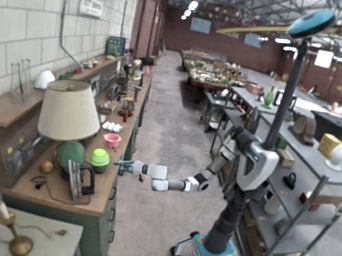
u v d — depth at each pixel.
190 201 2.458
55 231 0.906
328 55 16.144
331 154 1.247
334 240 2.152
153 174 1.046
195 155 3.451
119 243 1.751
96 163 1.164
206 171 1.281
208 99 4.522
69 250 0.840
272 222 1.731
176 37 23.648
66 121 0.874
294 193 1.553
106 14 2.544
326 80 16.214
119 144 1.588
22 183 0.993
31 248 0.772
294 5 12.855
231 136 1.243
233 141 1.235
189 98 6.453
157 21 12.692
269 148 1.068
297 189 1.613
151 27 9.739
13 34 0.955
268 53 24.573
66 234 0.911
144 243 1.813
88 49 2.269
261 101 2.563
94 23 2.220
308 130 1.511
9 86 1.053
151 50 13.129
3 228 0.811
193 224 2.143
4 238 0.768
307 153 1.382
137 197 2.339
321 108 12.007
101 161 1.168
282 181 1.685
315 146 1.558
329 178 1.106
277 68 25.297
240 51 24.512
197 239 1.519
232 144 1.230
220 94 4.412
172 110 5.157
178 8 21.991
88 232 1.099
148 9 7.212
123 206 2.169
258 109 2.182
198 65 7.431
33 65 1.265
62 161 1.031
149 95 5.903
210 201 2.523
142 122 3.886
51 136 0.876
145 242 1.825
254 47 24.242
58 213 1.024
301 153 1.357
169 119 4.600
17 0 0.881
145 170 1.074
